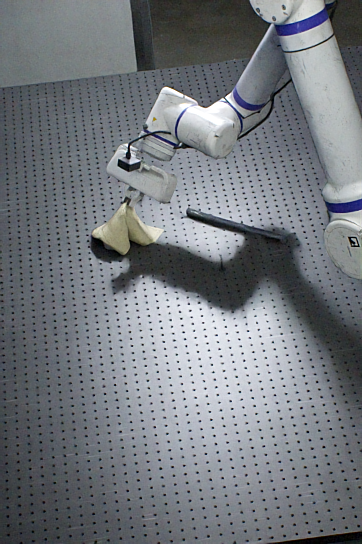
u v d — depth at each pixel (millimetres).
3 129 4153
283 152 3967
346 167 3198
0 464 3095
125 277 3575
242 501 2966
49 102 4254
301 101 3178
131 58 4721
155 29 6027
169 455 3082
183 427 3146
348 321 3389
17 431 3170
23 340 3411
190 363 3309
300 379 3243
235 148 3998
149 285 3544
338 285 3497
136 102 4223
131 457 3085
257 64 3449
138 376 3285
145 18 4638
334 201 3232
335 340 3339
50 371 3318
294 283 3514
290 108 4142
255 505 2955
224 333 3384
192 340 3371
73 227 3755
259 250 3632
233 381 3252
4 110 4235
